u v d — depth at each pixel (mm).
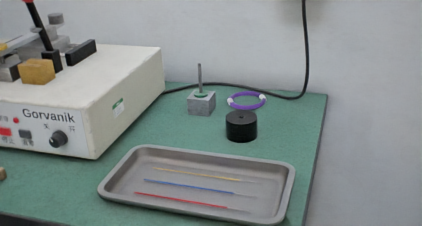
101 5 915
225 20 846
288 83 864
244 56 867
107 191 577
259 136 704
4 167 660
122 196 550
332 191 943
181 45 899
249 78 885
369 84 815
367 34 777
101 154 679
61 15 813
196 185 594
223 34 860
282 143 682
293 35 818
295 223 519
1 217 571
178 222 531
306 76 770
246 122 678
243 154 659
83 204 571
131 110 730
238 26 844
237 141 689
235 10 831
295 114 766
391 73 794
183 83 914
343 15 775
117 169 604
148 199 542
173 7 867
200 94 772
